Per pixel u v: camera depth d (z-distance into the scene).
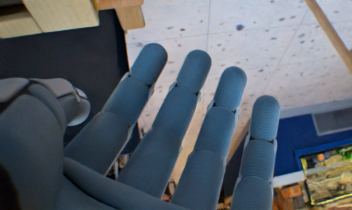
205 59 0.154
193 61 0.152
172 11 1.575
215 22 1.765
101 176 0.080
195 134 4.103
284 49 2.303
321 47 2.414
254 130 0.131
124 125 0.125
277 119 0.134
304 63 2.646
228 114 0.143
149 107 2.789
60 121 0.068
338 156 5.292
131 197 0.077
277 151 3.755
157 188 0.106
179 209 0.081
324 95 3.741
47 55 0.628
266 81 2.848
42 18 0.248
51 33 0.633
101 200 0.073
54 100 0.070
